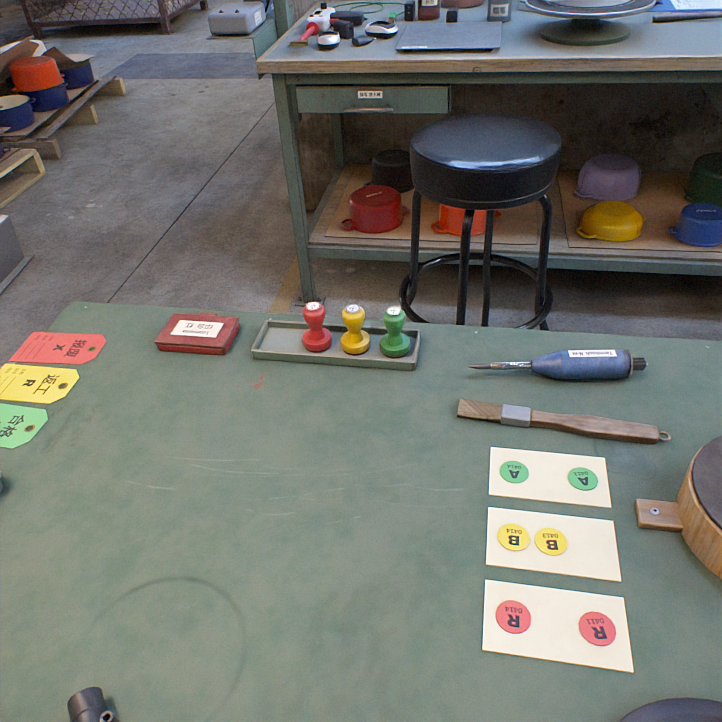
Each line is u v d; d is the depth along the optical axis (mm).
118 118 4057
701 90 2320
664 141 2456
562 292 2316
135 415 716
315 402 715
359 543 572
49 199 3186
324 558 562
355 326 744
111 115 4109
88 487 640
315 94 1831
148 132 3831
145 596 544
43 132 3566
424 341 787
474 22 1918
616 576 531
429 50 1770
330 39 1808
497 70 1691
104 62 5110
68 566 571
